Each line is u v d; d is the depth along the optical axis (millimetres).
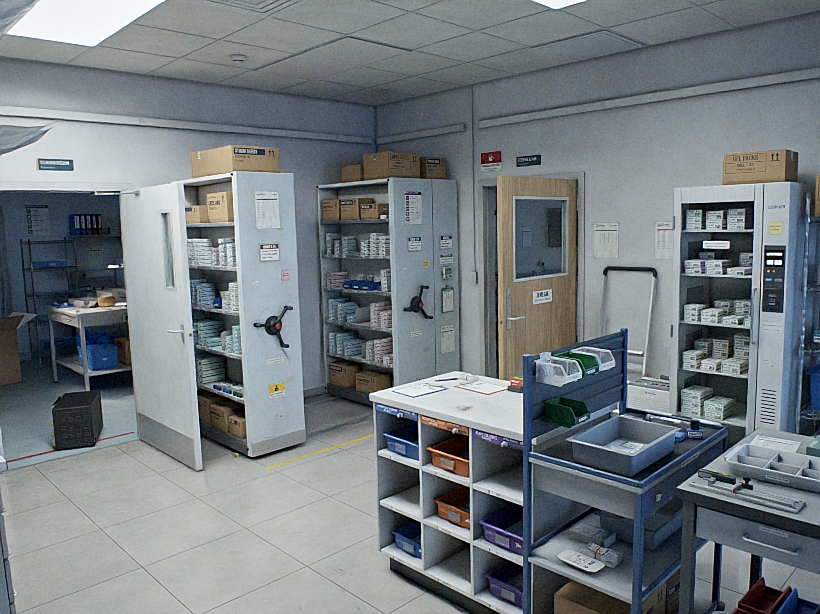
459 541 3152
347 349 6323
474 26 4175
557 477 2270
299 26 4075
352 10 3798
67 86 4805
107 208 9445
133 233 5009
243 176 4590
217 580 3176
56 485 4410
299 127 6283
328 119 6518
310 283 6502
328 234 6365
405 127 6648
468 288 6259
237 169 4673
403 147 6698
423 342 5996
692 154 4604
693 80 4542
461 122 6109
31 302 8815
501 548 2668
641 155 4879
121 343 7040
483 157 5961
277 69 5135
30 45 4246
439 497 2987
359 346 6393
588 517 2674
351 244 6204
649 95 4744
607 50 4783
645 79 4792
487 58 5002
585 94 5159
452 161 6239
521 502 2532
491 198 6097
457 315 6304
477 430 2658
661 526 2394
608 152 5070
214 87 5636
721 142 4451
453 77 5652
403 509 3063
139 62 4809
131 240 5052
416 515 2996
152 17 3793
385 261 6126
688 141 4614
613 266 5120
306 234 6428
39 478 4541
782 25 4097
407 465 3302
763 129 4249
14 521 3857
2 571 2345
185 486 4362
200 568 3293
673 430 2294
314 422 5736
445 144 6281
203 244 5144
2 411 6289
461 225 6241
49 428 5712
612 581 2189
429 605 2928
